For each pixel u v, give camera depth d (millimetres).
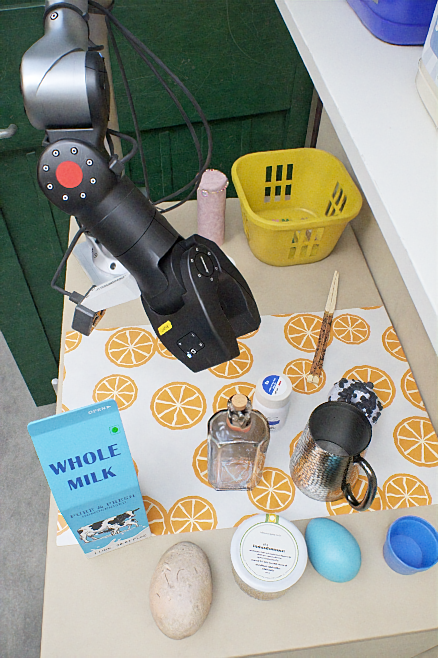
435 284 309
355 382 776
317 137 1227
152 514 687
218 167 1284
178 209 1056
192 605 569
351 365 835
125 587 633
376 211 367
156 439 751
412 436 762
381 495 708
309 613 620
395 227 339
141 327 873
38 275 1375
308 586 638
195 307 540
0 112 1019
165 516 685
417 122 415
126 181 523
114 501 551
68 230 1296
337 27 518
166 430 760
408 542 670
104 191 504
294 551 600
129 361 831
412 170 376
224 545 666
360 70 465
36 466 1658
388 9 473
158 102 1098
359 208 883
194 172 1275
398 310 872
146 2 947
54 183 493
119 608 619
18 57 954
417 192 361
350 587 638
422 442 757
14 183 1160
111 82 707
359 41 500
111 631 604
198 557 606
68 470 505
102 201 508
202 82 1092
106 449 509
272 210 1053
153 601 581
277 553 598
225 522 682
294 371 826
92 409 482
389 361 841
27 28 922
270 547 602
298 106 1200
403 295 849
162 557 613
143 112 1105
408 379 821
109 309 896
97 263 928
